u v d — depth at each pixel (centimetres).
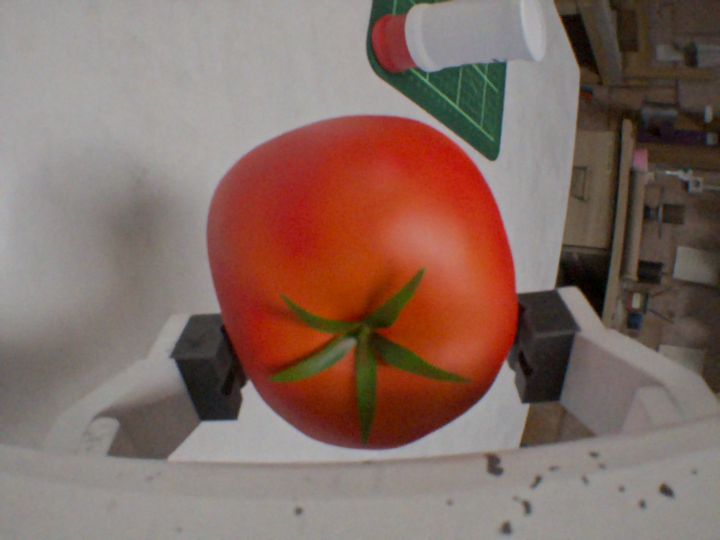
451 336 7.1
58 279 14.9
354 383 7.3
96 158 15.5
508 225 48.3
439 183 6.7
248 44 20.0
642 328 184.1
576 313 8.4
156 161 17.5
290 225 6.6
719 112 155.2
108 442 6.5
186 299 19.5
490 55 23.1
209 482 5.0
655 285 184.4
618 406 7.4
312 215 6.5
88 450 6.4
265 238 6.7
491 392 50.7
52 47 13.2
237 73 19.9
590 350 7.7
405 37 25.1
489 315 7.3
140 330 17.9
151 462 5.4
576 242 146.7
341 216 6.4
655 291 183.9
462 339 7.2
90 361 16.2
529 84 50.3
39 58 12.9
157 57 16.6
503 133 44.9
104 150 15.7
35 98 13.2
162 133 17.5
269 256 6.7
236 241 6.9
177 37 17.1
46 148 13.9
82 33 14.0
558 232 65.9
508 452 5.1
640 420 6.1
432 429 8.0
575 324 8.2
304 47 22.8
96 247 16.0
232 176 7.5
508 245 8.1
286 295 6.8
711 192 175.4
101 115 15.3
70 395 15.6
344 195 6.4
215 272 7.5
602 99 216.1
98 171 15.6
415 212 6.4
